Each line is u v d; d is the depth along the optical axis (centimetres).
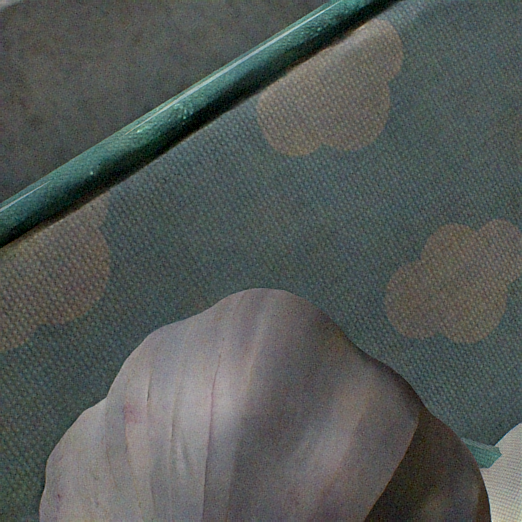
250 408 12.1
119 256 24.5
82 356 24.0
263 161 26.1
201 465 12.0
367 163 27.4
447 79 28.4
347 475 12.0
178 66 28.5
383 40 27.6
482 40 28.9
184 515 12.0
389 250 27.6
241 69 26.1
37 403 23.5
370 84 27.4
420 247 28.0
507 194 29.2
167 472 12.1
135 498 12.2
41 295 23.6
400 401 12.8
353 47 27.3
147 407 12.5
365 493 12.0
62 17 27.2
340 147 27.0
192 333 13.1
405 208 27.8
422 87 28.1
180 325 13.7
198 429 12.2
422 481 12.5
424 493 12.5
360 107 27.3
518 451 23.4
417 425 12.7
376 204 27.5
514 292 29.3
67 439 13.9
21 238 23.7
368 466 12.1
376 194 27.5
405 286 27.8
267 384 12.2
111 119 27.7
